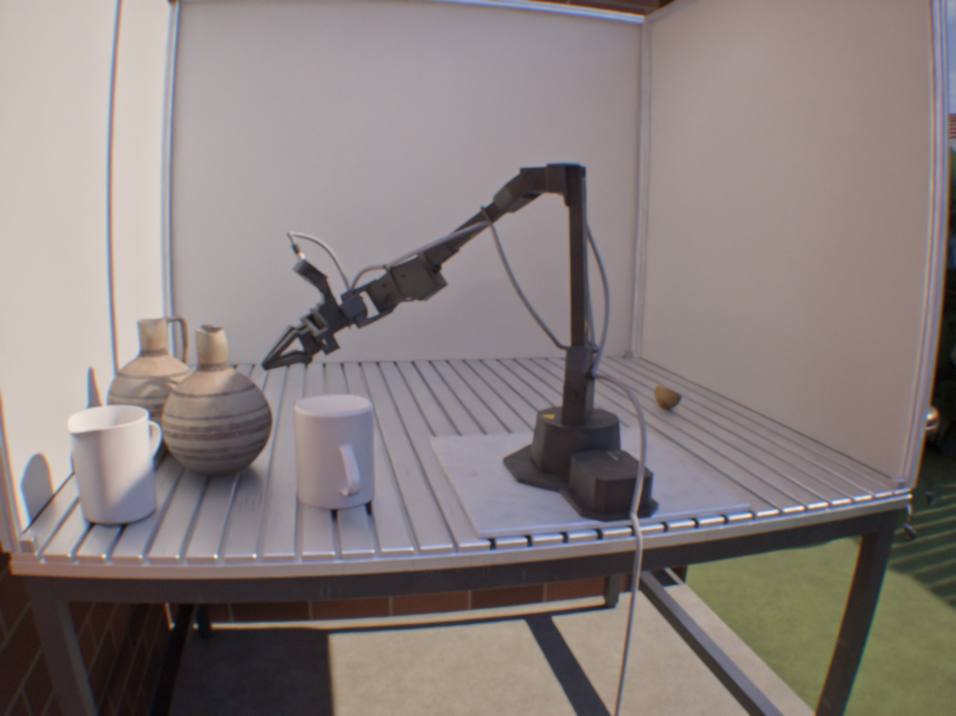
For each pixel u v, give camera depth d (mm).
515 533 863
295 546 823
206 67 1625
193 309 1743
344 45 1691
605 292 1096
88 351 1098
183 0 1565
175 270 1713
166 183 1646
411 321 1875
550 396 1556
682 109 1703
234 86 1652
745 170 1453
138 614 1577
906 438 992
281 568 795
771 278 1386
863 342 1120
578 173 971
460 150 1812
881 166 1042
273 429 1264
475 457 1120
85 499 820
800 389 1302
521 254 1903
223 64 1633
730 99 1484
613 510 891
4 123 707
